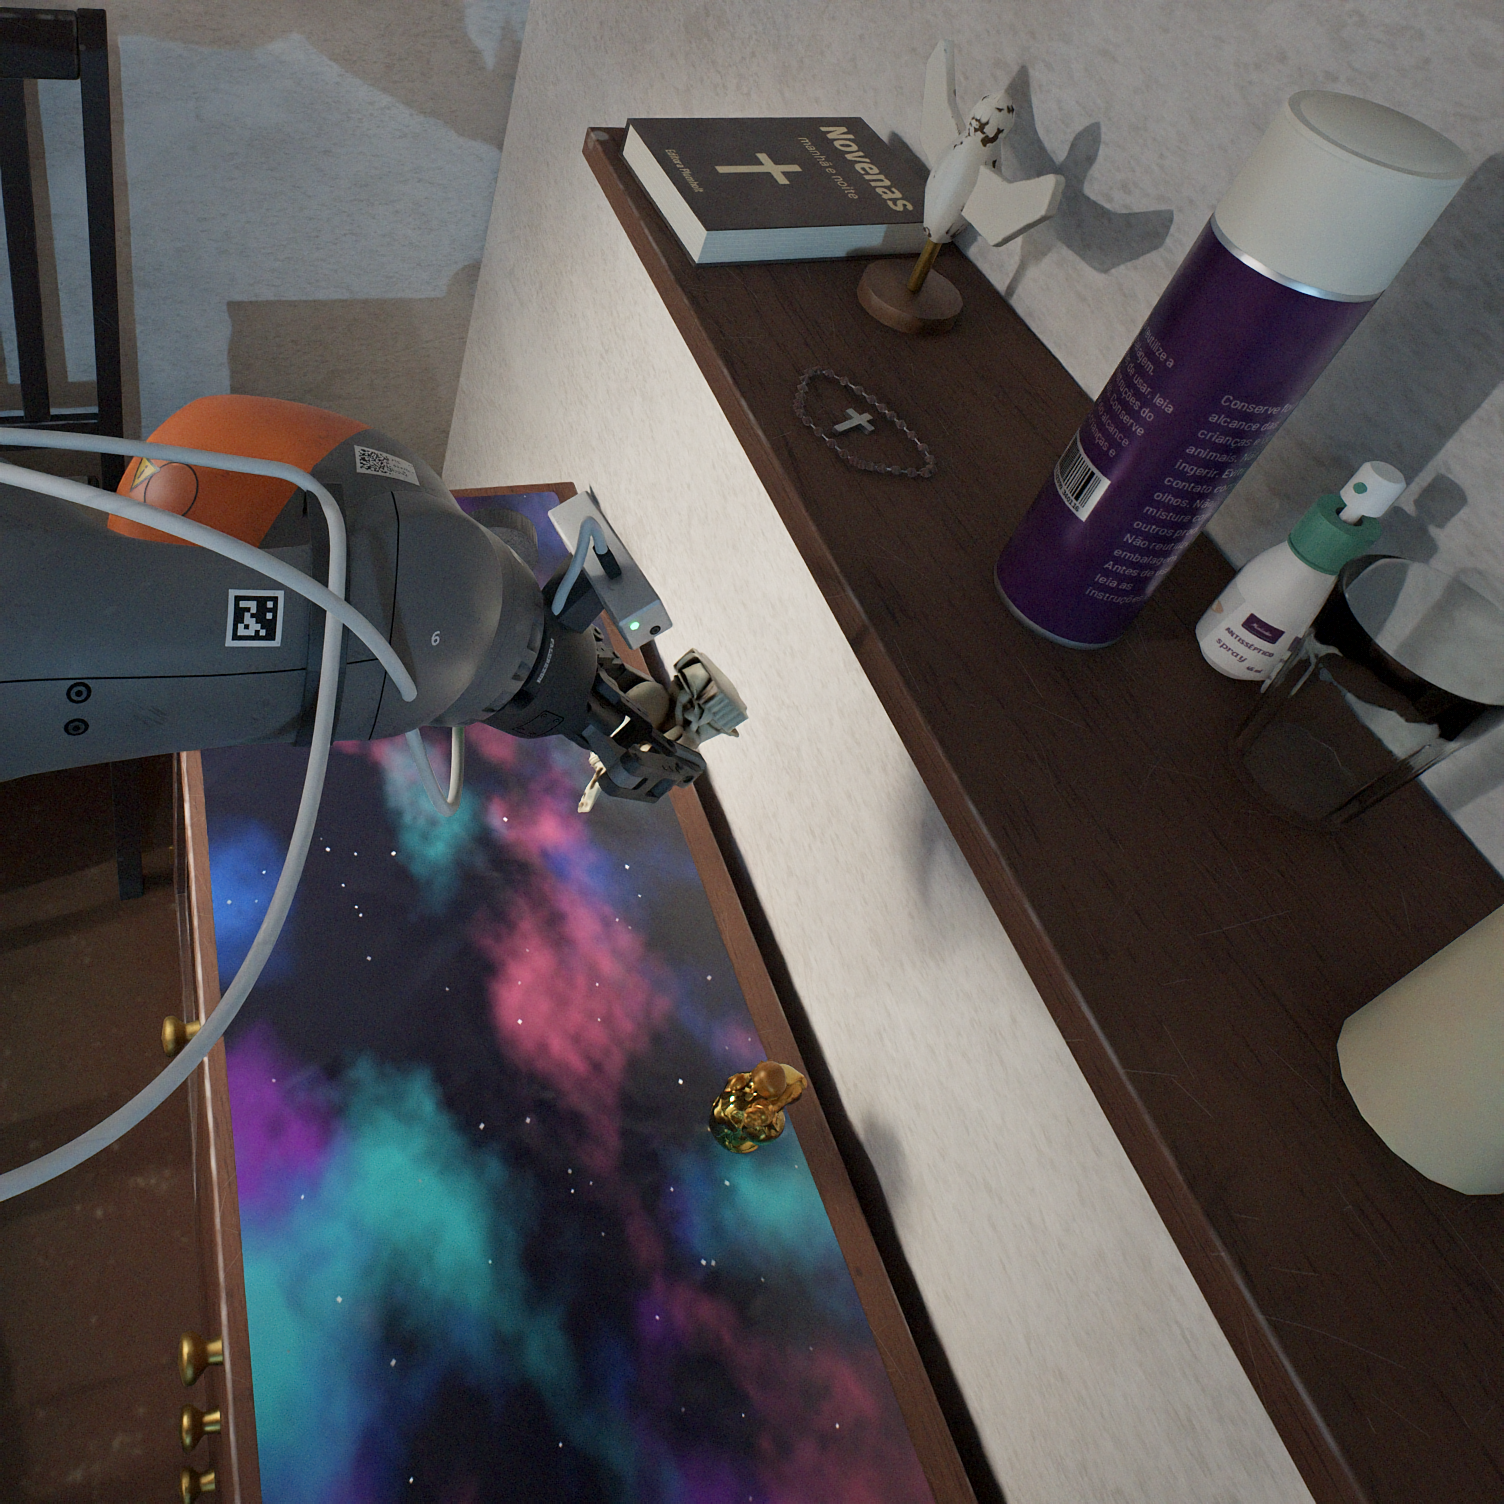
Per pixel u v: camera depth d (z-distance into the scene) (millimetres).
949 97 666
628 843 1045
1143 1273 656
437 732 1094
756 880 1051
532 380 1570
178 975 1677
